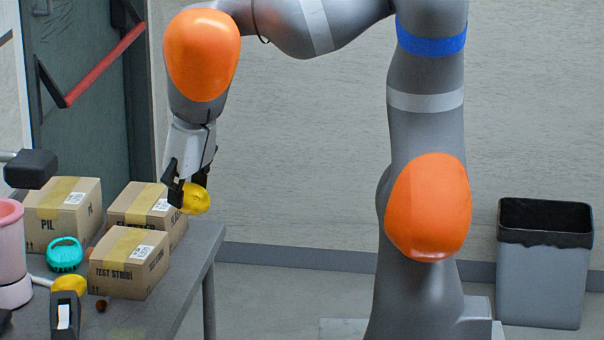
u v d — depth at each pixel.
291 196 4.243
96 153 3.679
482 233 4.176
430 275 2.243
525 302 3.939
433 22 1.965
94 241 2.788
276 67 4.061
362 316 4.041
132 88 3.933
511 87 3.952
